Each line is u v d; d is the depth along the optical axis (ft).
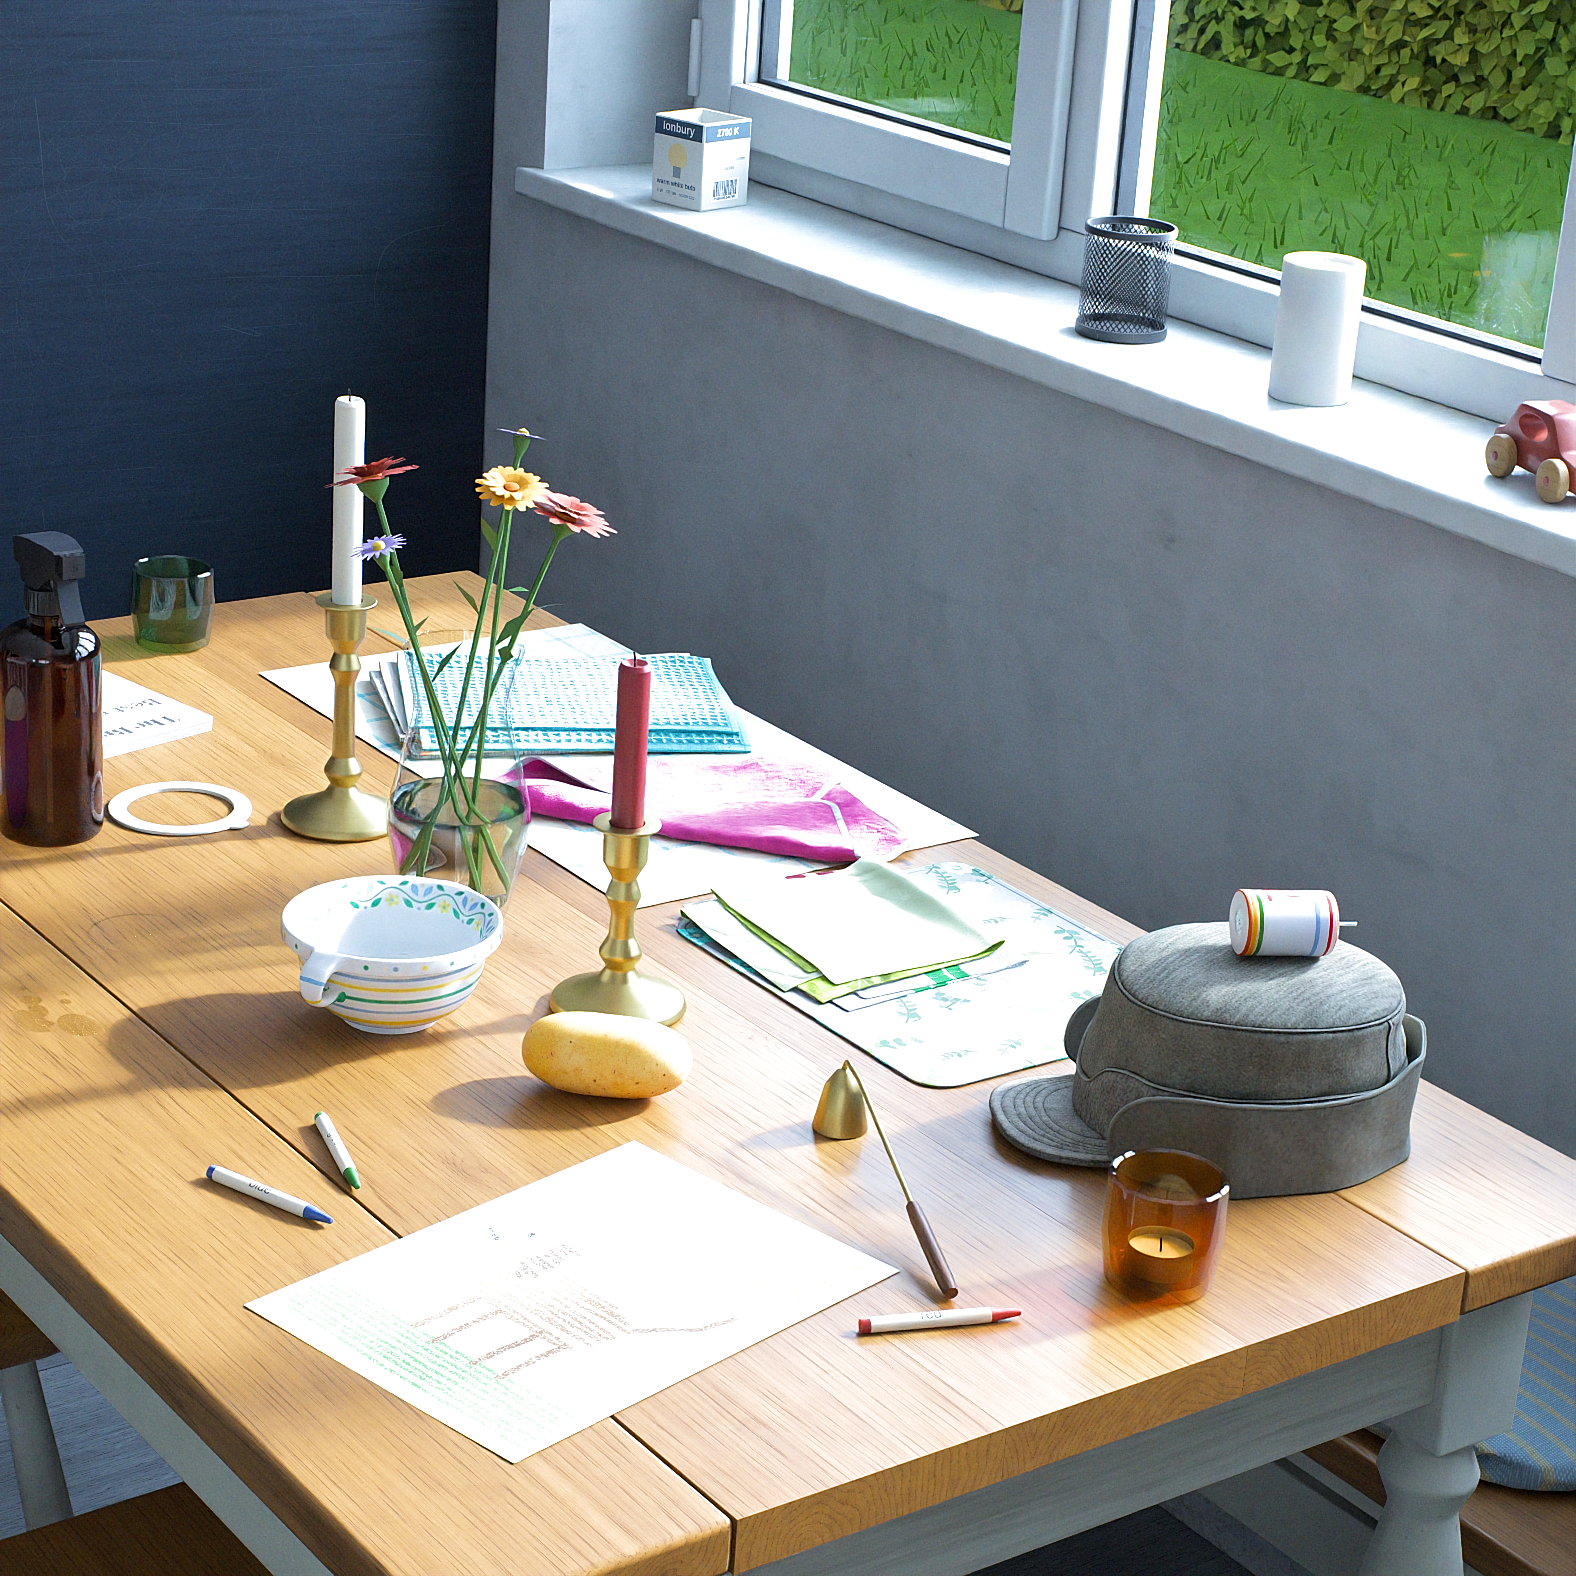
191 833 7.970
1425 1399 6.755
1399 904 8.899
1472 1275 6.374
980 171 10.652
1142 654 9.574
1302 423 9.031
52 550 7.586
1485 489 8.510
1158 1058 6.599
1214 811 9.432
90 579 11.590
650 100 11.898
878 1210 6.430
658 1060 6.714
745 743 8.749
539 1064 6.751
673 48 11.884
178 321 11.468
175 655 9.180
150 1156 6.448
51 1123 6.550
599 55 11.715
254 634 9.390
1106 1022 6.704
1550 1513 7.480
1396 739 8.811
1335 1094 6.596
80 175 11.088
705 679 9.102
